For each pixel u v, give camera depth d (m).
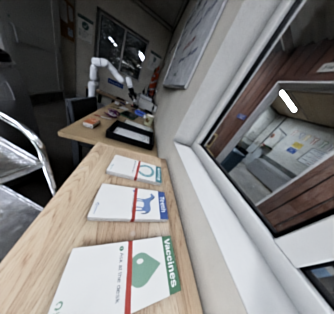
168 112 0.831
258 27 0.353
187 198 0.338
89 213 0.222
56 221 0.200
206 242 0.230
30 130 0.298
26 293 0.128
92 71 1.236
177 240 0.277
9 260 0.141
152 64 2.692
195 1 0.997
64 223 0.203
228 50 0.381
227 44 0.369
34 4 1.258
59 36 1.725
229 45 0.372
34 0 1.245
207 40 0.471
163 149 0.705
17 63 1.275
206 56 0.459
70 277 0.145
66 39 1.930
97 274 0.160
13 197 0.571
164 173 0.493
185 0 1.458
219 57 0.391
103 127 0.761
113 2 1.937
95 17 2.008
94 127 0.708
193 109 0.504
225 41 0.363
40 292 0.134
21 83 0.589
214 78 0.435
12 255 0.146
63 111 1.934
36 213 0.567
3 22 1.043
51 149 1.186
